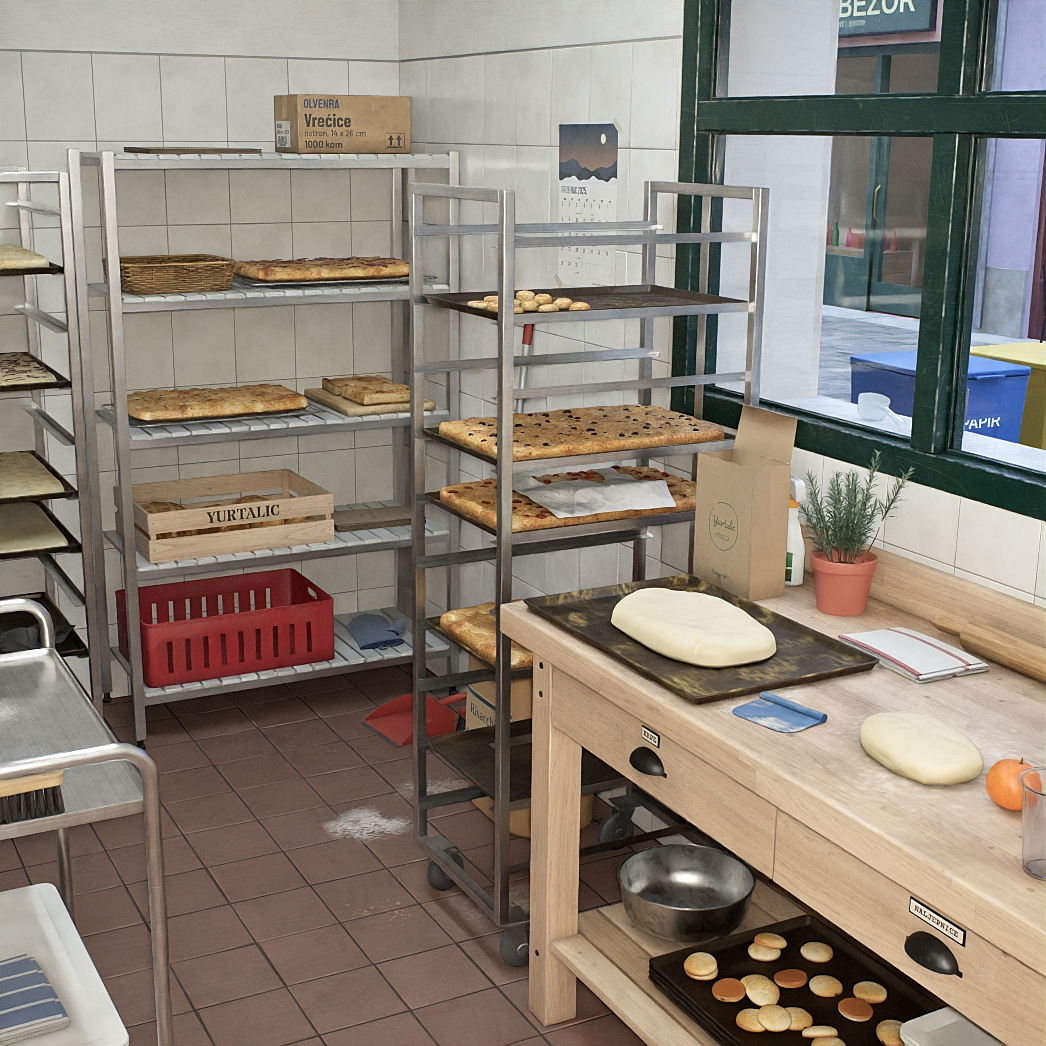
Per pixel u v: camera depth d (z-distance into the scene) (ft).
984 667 8.656
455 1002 10.613
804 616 9.641
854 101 9.806
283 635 15.369
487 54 14.250
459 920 11.714
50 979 8.418
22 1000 8.076
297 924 11.629
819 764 7.380
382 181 16.264
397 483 17.044
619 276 12.590
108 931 11.504
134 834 13.077
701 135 11.437
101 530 15.584
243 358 15.998
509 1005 10.581
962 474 9.295
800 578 10.266
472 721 13.443
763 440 10.080
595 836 13.146
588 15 12.563
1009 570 9.034
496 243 14.503
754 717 7.942
